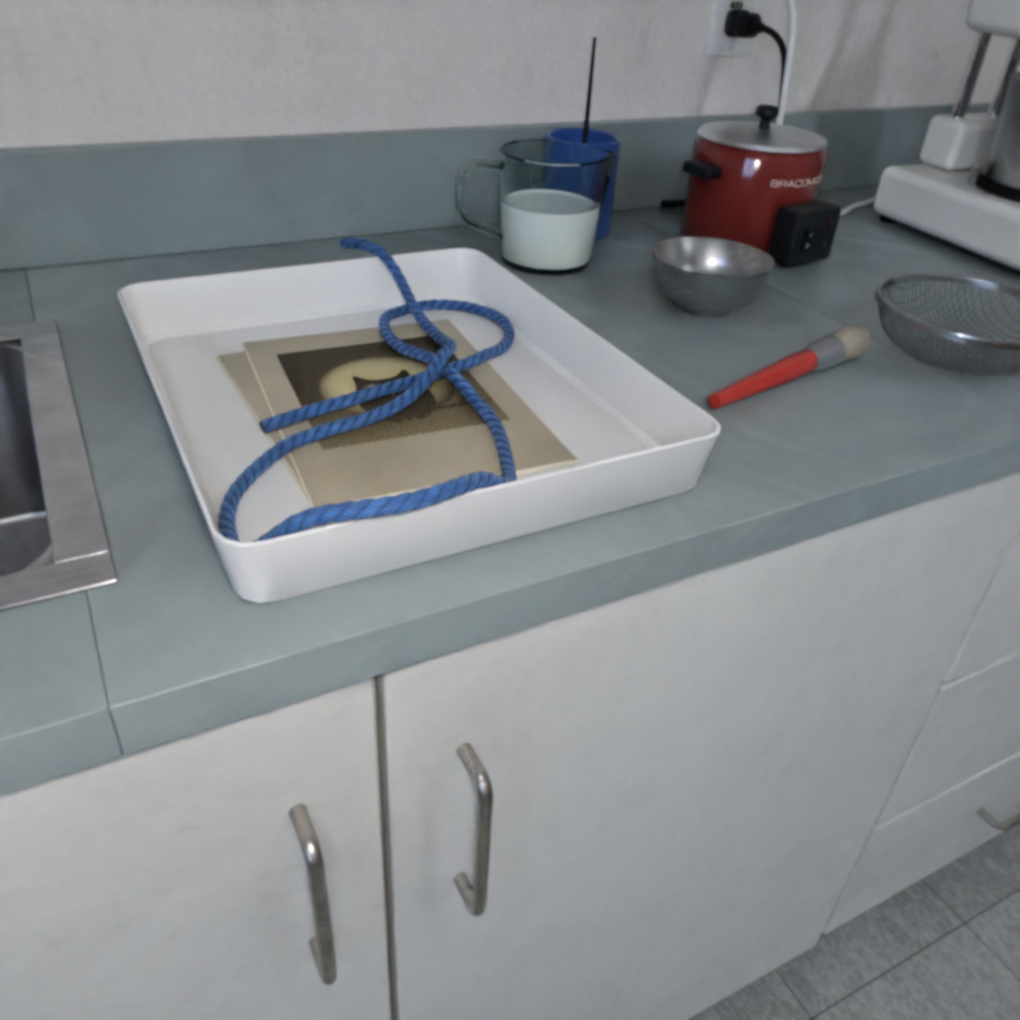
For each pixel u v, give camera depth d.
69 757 0.379
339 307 0.736
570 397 0.633
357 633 0.422
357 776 0.510
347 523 0.420
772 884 0.935
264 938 0.553
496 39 0.908
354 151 0.869
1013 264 0.924
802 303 0.828
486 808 0.526
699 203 0.926
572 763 0.614
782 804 0.830
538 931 0.731
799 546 0.601
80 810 0.424
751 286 0.749
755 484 0.555
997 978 1.219
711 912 0.895
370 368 0.644
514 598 0.460
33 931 0.453
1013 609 0.840
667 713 0.638
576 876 0.709
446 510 0.446
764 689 0.689
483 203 0.964
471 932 0.677
